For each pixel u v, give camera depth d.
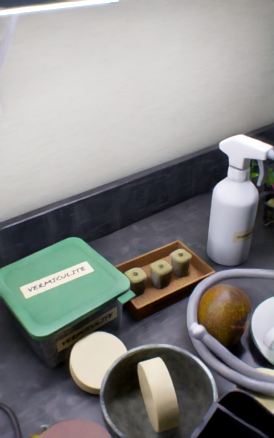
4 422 0.512
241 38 0.820
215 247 0.729
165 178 0.841
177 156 0.866
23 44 0.579
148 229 0.831
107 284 0.581
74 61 0.635
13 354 0.593
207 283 0.610
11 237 0.687
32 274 0.599
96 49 0.648
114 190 0.774
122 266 0.707
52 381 0.557
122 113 0.733
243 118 0.936
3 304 0.671
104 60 0.665
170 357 0.510
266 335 0.553
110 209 0.790
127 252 0.774
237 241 0.705
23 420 0.514
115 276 0.591
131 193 0.803
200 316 0.578
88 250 0.638
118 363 0.488
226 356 0.533
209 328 0.563
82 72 0.652
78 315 0.533
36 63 0.602
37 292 0.569
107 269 0.603
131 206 0.820
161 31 0.703
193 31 0.742
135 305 0.629
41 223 0.709
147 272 0.725
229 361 0.531
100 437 0.407
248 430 0.350
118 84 0.701
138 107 0.748
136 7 0.655
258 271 0.634
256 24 0.826
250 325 0.607
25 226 0.693
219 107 0.873
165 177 0.839
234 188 0.666
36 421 0.513
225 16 0.770
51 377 0.562
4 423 0.511
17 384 0.554
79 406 0.528
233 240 0.703
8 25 0.435
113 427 0.422
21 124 0.631
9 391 0.546
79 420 0.422
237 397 0.403
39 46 0.594
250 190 0.670
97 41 0.643
